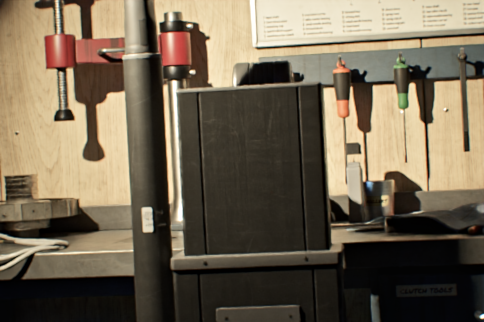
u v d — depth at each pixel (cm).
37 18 246.1
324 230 155.9
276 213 156.5
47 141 246.4
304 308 155.0
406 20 233.4
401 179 235.5
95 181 245.0
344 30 235.3
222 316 155.8
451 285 187.8
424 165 234.8
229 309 155.7
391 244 187.6
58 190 246.3
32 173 247.1
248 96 156.5
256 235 156.8
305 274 154.8
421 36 232.8
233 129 156.8
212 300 156.1
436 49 232.1
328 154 237.6
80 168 245.5
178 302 156.6
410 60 232.9
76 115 245.3
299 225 156.2
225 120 156.9
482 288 187.1
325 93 237.4
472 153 233.3
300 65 236.2
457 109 233.5
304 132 155.9
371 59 234.1
